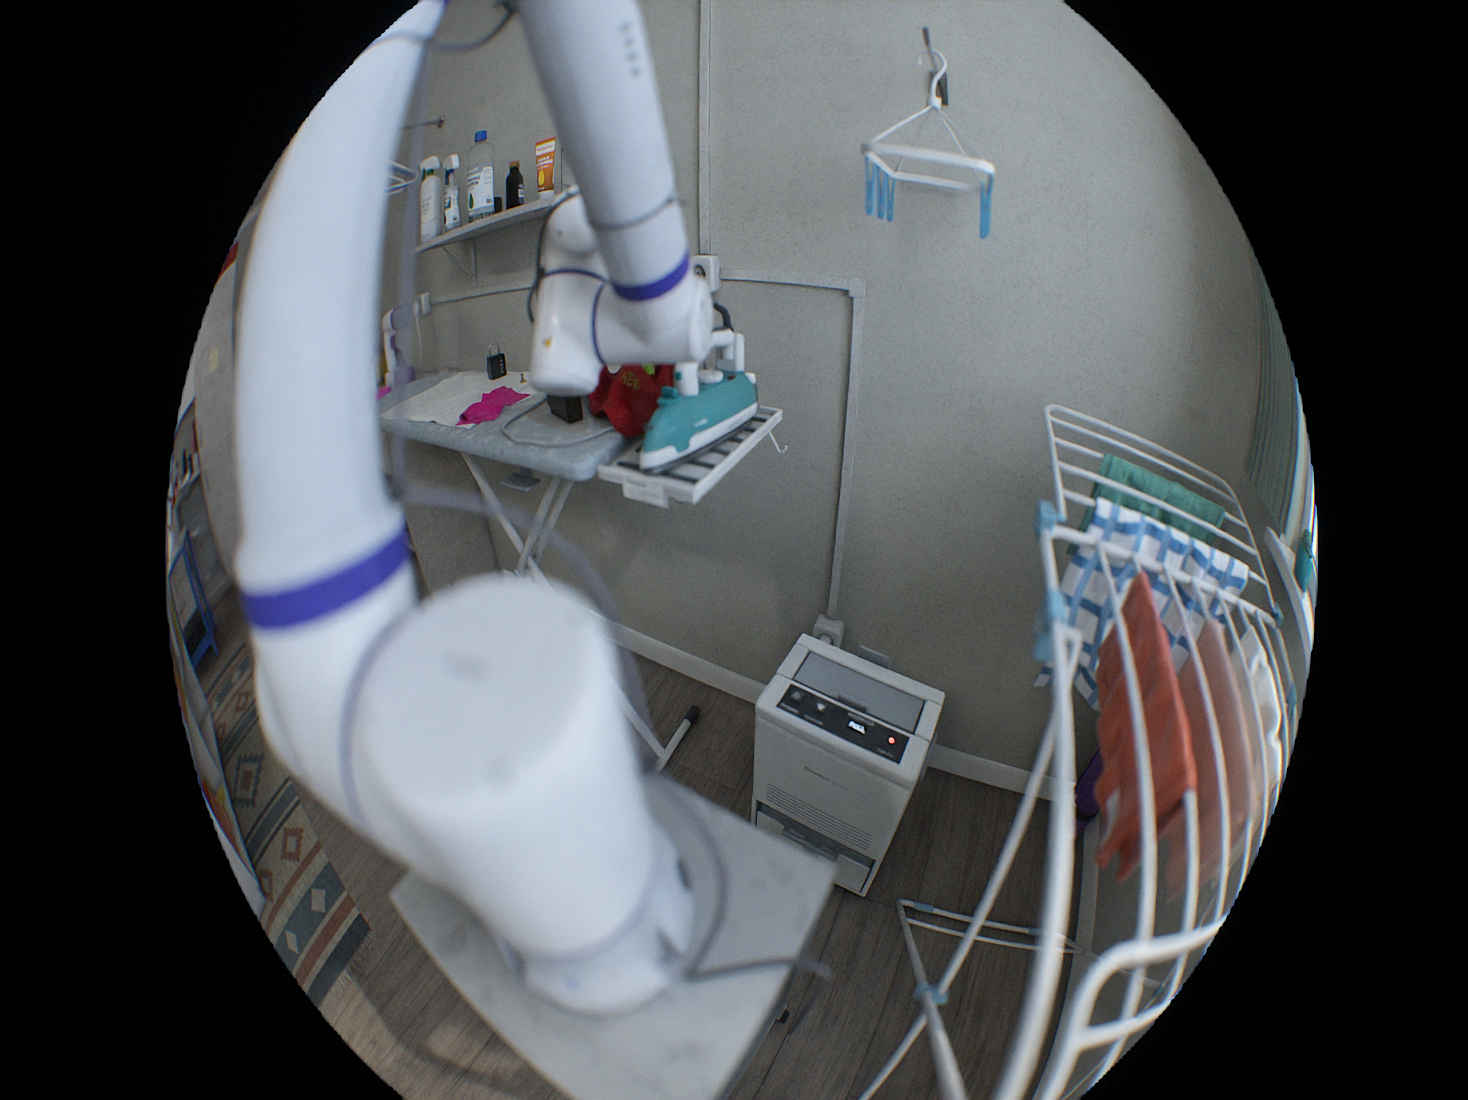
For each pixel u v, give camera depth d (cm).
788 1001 86.0
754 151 83.9
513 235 118.8
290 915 65.6
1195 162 32.3
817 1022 81.3
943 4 49.0
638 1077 25.5
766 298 99.2
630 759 26.4
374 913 84.9
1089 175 55.4
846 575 121.7
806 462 113.1
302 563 19.3
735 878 41.3
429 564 161.9
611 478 74.3
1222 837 18.2
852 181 79.4
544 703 20.8
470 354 149.3
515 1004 28.9
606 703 22.3
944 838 116.7
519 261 122.3
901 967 90.0
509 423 89.4
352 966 67.2
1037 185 62.6
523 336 134.5
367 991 63.3
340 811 21.8
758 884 40.8
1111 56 31.2
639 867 27.9
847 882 104.0
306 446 19.1
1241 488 58.7
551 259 56.5
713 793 131.8
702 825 31.5
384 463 138.0
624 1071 25.8
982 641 111.5
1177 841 30.7
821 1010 83.6
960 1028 73.7
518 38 83.2
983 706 119.3
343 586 21.9
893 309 88.5
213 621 151.8
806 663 99.9
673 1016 30.5
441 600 26.1
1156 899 55.2
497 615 25.3
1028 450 87.5
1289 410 28.3
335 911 78.5
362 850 99.3
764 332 103.1
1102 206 57.1
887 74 64.4
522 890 19.9
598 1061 26.2
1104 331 68.7
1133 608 44.6
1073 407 78.7
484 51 87.8
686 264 50.4
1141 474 59.1
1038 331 76.2
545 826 19.0
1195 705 36.4
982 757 126.8
